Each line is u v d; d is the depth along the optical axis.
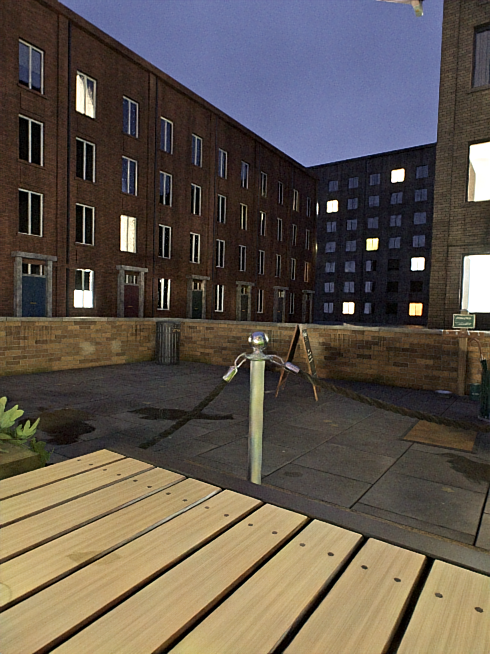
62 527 0.591
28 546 0.542
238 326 7.971
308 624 0.419
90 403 4.641
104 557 0.522
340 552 0.549
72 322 7.156
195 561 0.519
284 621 0.423
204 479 0.772
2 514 0.622
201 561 0.519
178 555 0.530
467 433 3.817
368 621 0.426
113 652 0.378
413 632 0.413
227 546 0.554
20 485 0.726
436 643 0.400
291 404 4.902
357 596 0.463
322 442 3.466
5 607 0.435
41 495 0.688
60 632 0.400
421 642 0.400
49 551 0.532
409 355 6.207
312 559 0.531
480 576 0.506
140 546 0.548
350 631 0.412
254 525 0.611
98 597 0.449
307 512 0.655
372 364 6.528
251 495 0.712
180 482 0.757
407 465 2.987
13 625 0.407
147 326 8.553
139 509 0.650
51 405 4.497
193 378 6.548
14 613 0.423
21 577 0.480
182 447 3.242
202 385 5.960
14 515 0.620
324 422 4.111
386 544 0.570
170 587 0.469
